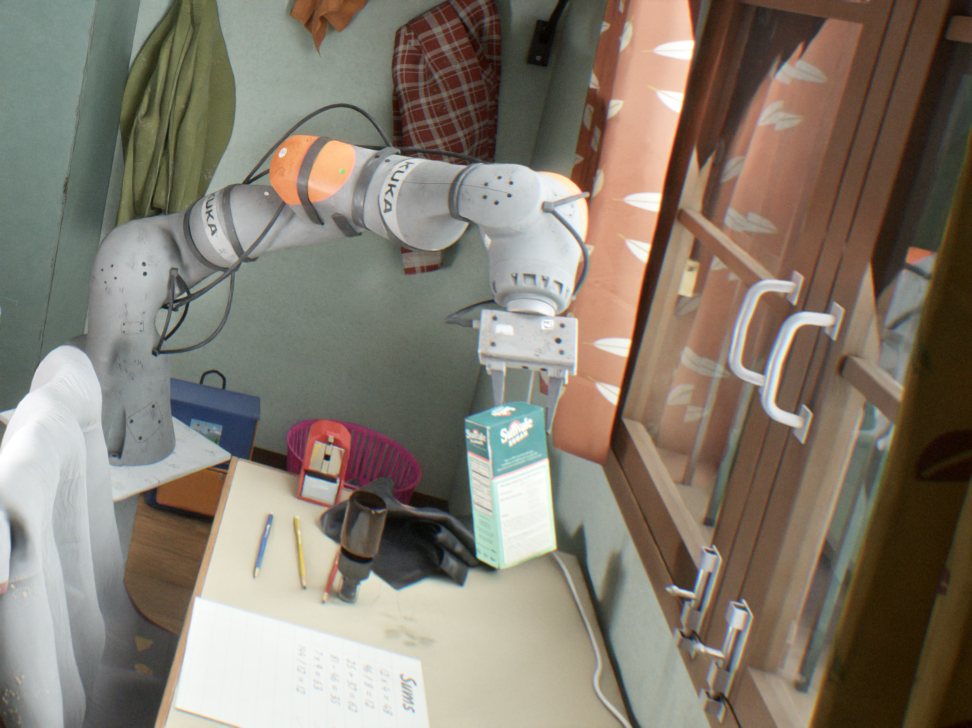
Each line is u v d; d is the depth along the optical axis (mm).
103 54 2740
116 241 1957
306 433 3092
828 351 1022
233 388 3133
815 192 1119
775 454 1086
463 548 1582
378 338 3001
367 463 3056
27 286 2694
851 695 680
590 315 1545
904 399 650
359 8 2836
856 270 1001
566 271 1352
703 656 1154
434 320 2953
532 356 1309
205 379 3152
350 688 1297
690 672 1178
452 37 2705
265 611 1416
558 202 1363
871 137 1025
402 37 2791
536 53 2786
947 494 643
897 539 657
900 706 669
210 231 1844
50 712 1254
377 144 2932
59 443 1487
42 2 2586
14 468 1333
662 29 1478
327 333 3037
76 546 1524
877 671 672
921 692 606
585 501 1723
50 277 2679
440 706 1291
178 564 2712
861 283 988
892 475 654
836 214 1063
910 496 651
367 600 1475
